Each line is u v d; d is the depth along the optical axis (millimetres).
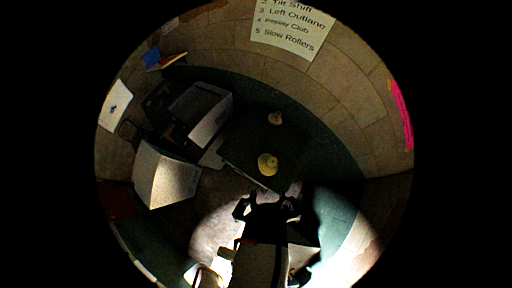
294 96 405
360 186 428
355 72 91
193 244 930
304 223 826
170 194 617
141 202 859
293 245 403
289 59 234
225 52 297
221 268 550
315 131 516
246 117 551
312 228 671
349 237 250
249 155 501
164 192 529
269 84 421
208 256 904
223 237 1068
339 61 108
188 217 1062
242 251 74
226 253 90
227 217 1164
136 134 755
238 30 144
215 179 1269
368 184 346
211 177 1267
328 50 98
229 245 958
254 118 556
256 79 428
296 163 524
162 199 500
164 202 526
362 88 116
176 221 993
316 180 1108
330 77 197
